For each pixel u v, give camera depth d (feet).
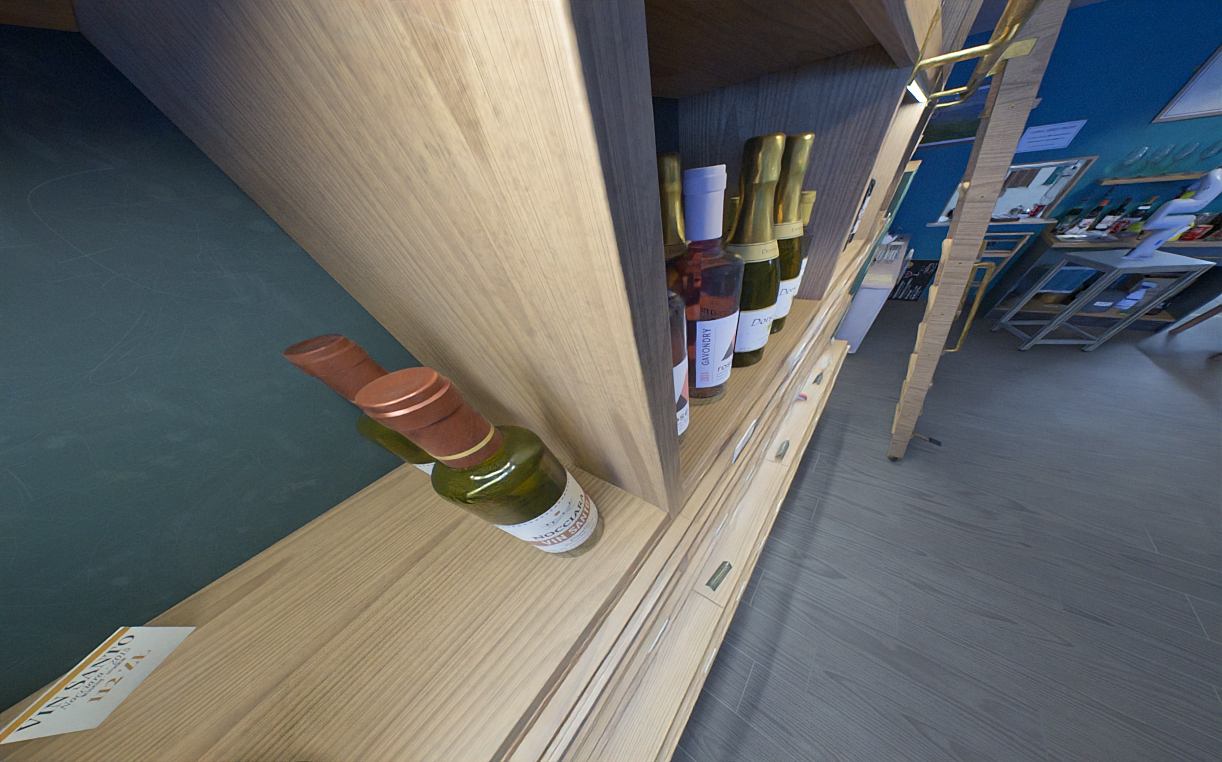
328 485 1.047
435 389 0.366
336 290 0.867
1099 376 7.308
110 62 0.527
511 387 0.767
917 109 2.373
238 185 0.672
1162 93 6.699
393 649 0.711
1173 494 4.949
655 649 1.710
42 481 0.631
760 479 3.706
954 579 4.379
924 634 3.939
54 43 0.490
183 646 0.772
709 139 1.683
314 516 1.051
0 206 0.505
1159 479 5.170
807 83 1.351
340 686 0.667
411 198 0.376
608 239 0.271
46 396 0.599
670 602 1.887
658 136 1.617
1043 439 6.082
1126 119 7.121
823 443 6.678
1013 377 7.644
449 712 0.611
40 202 0.527
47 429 0.613
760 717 3.529
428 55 0.227
